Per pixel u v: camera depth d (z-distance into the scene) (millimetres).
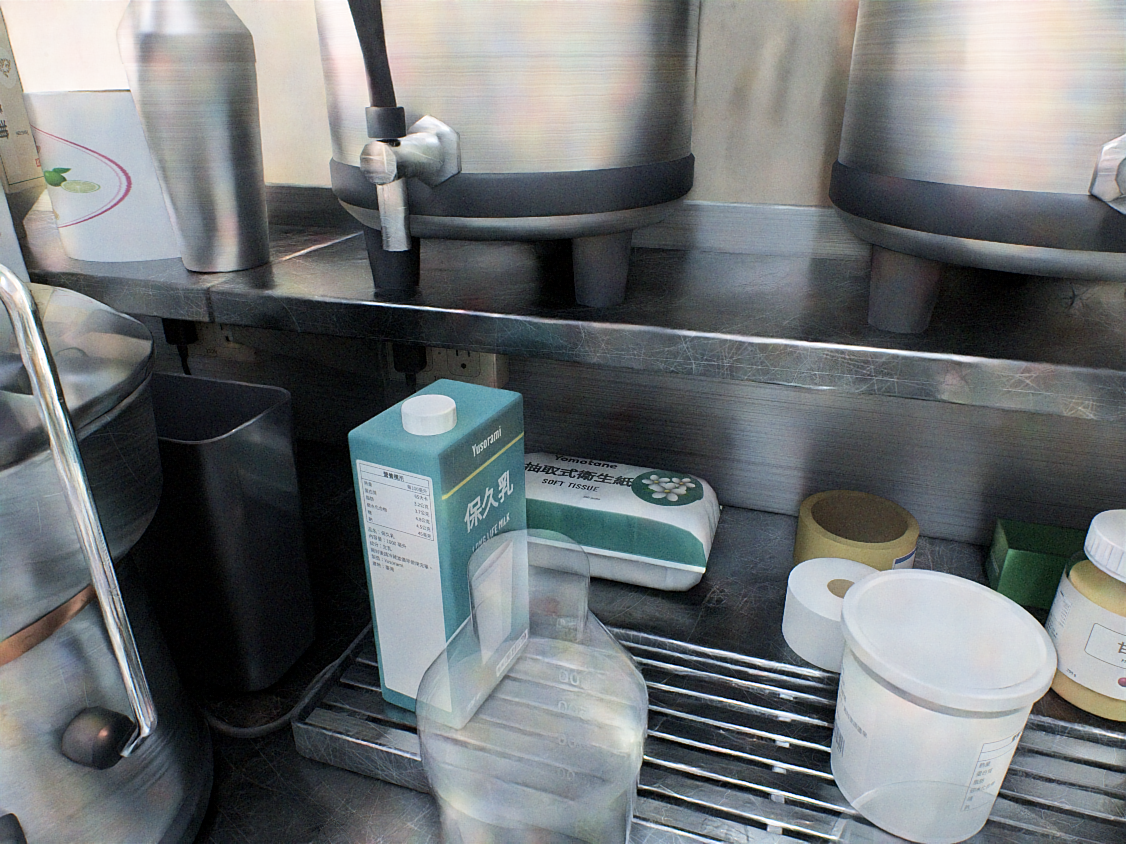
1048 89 344
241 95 570
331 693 506
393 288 560
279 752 492
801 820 418
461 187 442
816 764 452
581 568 650
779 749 462
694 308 509
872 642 387
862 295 535
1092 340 444
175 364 926
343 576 662
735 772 447
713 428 735
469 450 421
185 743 430
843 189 454
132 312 607
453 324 518
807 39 603
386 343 775
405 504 419
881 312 461
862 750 405
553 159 440
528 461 692
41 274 622
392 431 418
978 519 687
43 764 336
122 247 644
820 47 603
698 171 668
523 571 514
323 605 627
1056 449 643
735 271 600
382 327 537
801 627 560
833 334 458
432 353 762
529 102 425
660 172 477
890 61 403
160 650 420
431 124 430
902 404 669
